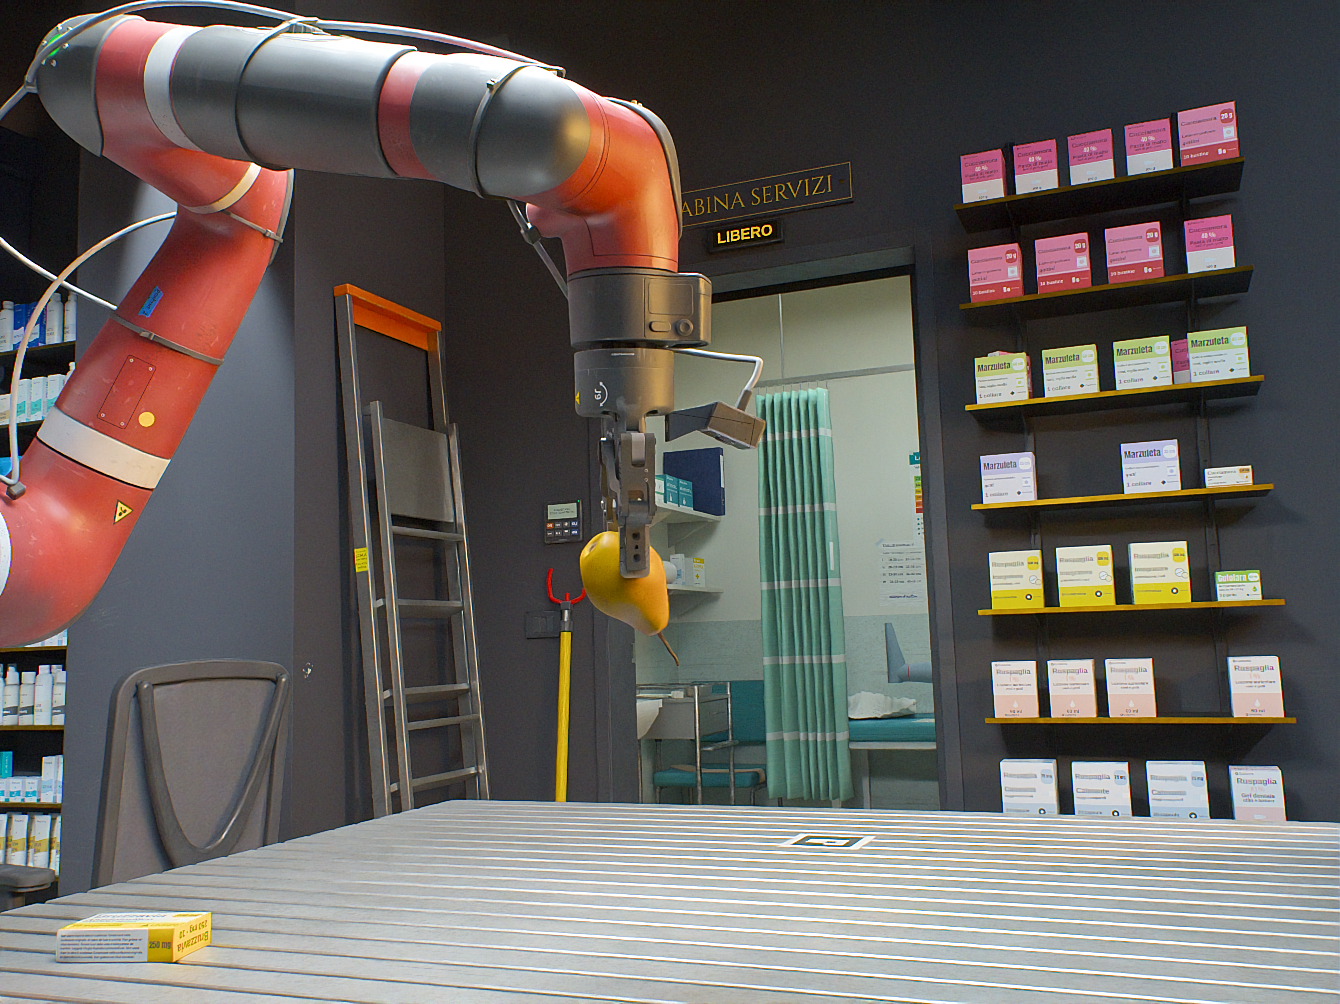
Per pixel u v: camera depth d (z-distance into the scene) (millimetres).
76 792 3201
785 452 4804
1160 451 2715
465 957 946
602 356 867
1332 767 2713
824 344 5566
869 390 5463
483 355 3678
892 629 4896
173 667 2315
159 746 2265
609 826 1596
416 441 3369
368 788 3217
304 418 3085
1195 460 2882
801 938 971
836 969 878
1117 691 2701
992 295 2893
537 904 1137
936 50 3226
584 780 3409
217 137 857
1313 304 2819
